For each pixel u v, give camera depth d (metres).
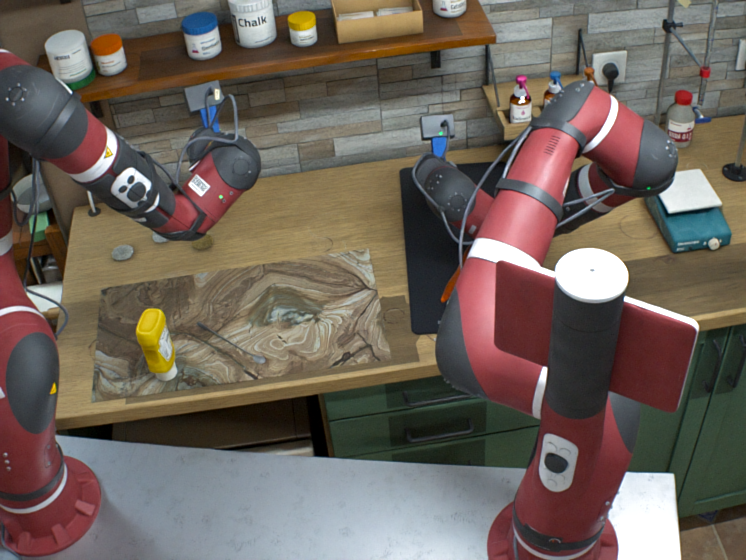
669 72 2.181
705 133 2.223
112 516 1.553
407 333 1.820
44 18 1.862
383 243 2.013
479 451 1.991
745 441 2.155
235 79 2.041
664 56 1.940
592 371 1.093
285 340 1.828
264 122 2.128
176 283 1.967
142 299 1.940
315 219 2.086
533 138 1.403
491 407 1.892
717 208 1.946
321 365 1.775
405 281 1.924
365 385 1.773
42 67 1.874
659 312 1.050
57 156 1.238
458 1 1.855
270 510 1.546
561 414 1.160
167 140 2.122
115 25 1.903
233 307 1.904
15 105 1.169
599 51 2.116
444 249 1.978
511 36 2.060
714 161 2.141
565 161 1.372
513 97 2.084
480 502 1.528
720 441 2.135
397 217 2.071
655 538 1.448
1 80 1.190
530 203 1.353
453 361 1.311
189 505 1.562
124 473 1.618
